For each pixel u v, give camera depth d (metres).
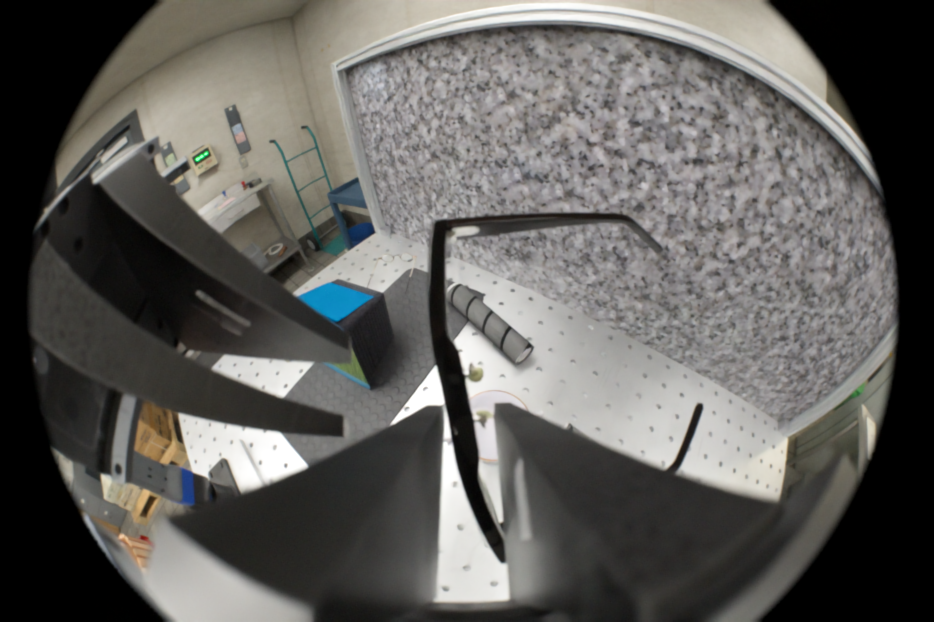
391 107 0.463
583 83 0.243
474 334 0.546
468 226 0.098
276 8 0.630
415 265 0.700
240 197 1.287
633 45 0.158
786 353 0.215
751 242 0.210
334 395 0.452
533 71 0.268
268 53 1.012
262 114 1.358
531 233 0.495
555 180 0.386
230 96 1.015
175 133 0.785
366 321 0.413
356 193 1.435
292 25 0.960
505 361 0.486
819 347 0.141
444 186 0.551
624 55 0.177
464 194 0.533
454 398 0.090
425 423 0.065
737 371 0.324
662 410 0.374
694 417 0.106
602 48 0.187
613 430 0.370
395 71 0.383
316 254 2.313
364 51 0.343
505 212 0.500
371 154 0.618
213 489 0.238
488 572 0.241
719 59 0.091
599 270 0.446
